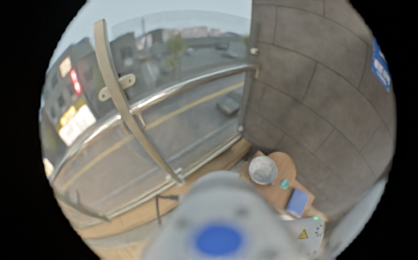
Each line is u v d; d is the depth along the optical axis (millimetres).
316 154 619
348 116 333
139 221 566
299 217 286
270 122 894
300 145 727
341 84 316
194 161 1170
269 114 866
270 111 844
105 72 187
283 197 378
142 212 643
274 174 423
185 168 1030
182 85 429
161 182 967
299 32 366
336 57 269
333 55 279
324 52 318
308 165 710
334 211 445
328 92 410
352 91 263
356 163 296
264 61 667
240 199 52
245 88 938
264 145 1078
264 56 645
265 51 617
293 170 720
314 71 431
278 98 731
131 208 626
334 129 446
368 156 190
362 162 241
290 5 275
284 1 279
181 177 952
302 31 347
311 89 500
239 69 591
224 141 1276
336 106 393
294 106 653
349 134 347
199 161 1092
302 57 447
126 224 487
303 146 705
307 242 72
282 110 748
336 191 462
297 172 838
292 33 403
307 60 432
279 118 802
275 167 436
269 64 651
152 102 370
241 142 1265
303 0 186
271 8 375
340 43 198
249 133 1186
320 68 390
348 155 366
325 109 467
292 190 394
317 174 644
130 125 345
